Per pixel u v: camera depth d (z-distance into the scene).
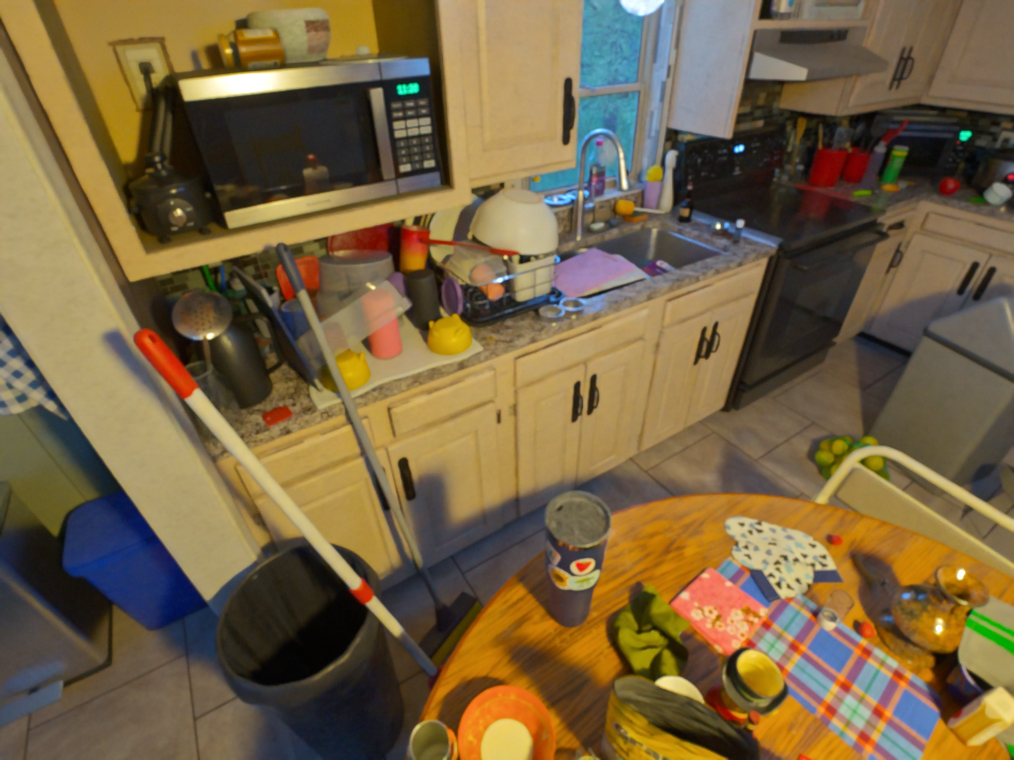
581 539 0.843
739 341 2.116
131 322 0.829
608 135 1.756
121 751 1.364
